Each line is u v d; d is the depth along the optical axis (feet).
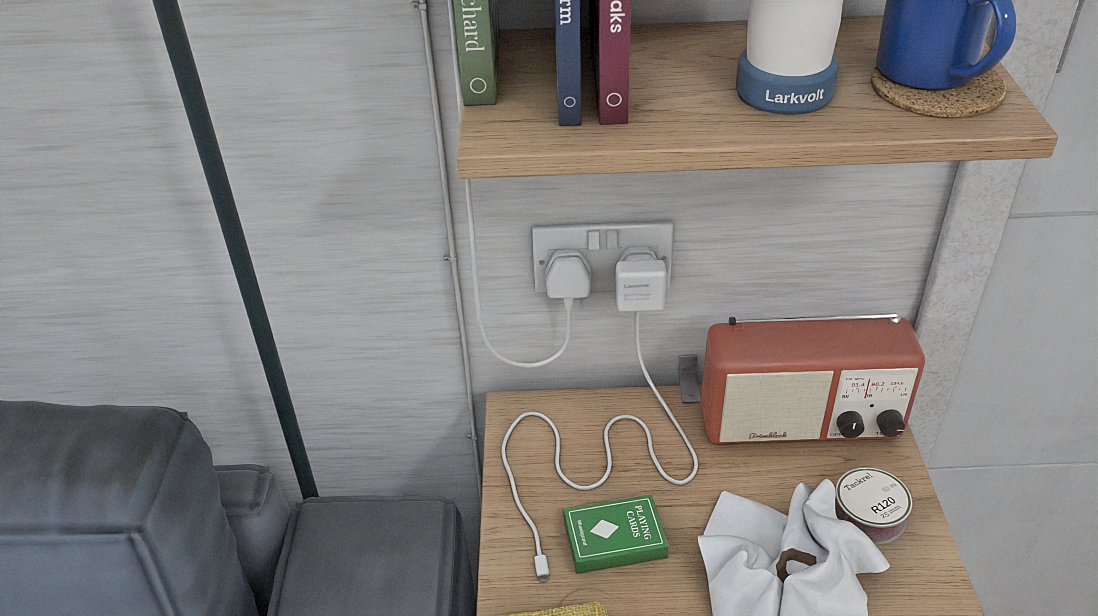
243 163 3.206
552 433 3.636
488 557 3.235
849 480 3.304
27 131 3.119
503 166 2.403
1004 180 3.223
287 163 3.208
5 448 2.674
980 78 2.555
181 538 2.674
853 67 2.663
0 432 2.722
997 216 3.315
